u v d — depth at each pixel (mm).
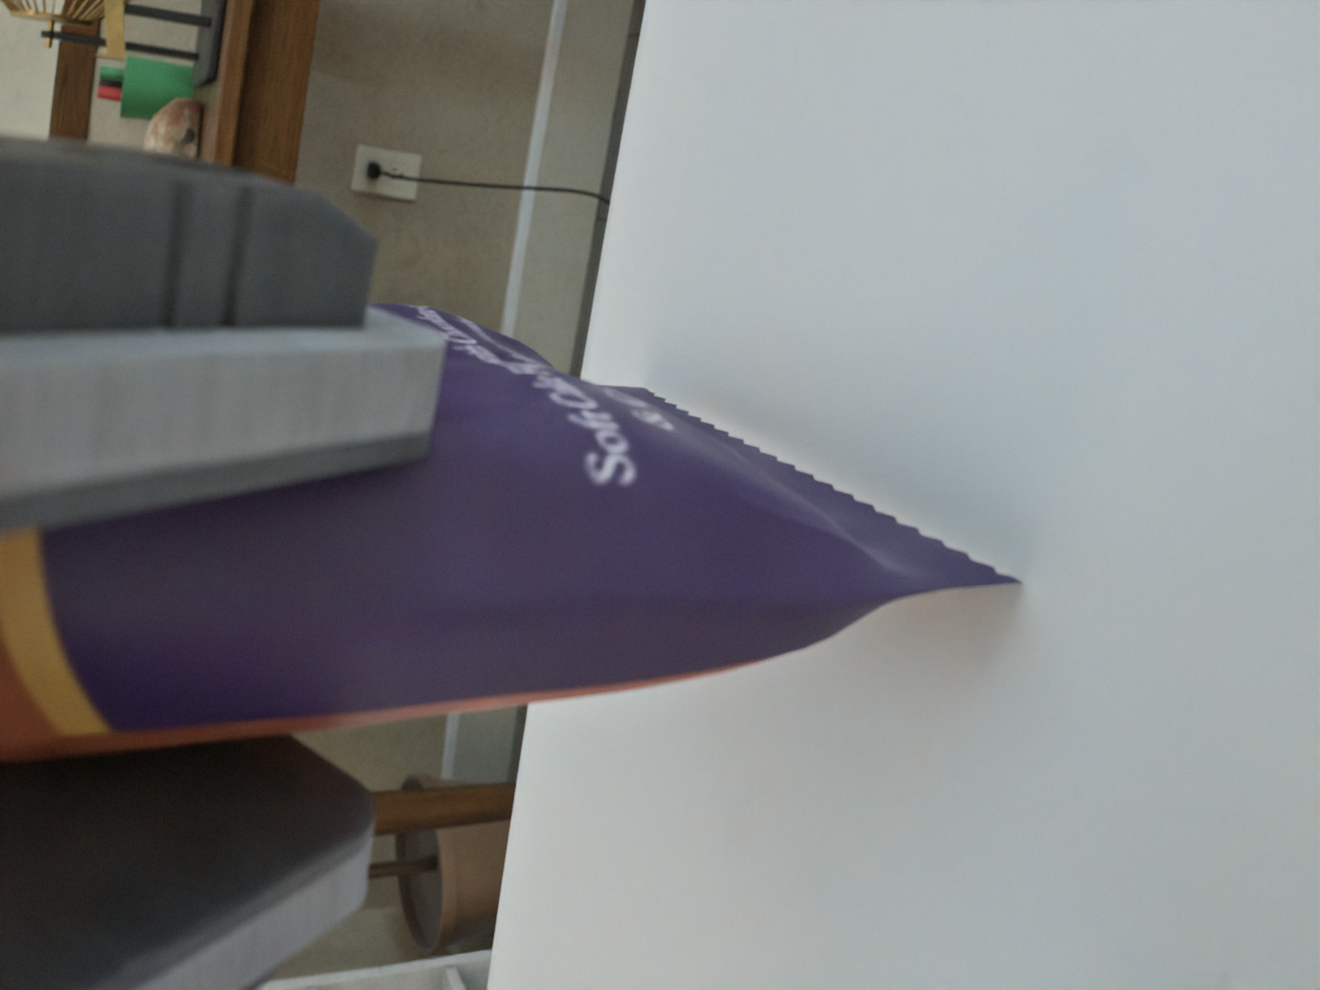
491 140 1674
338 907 67
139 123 1383
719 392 136
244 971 59
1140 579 80
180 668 60
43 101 1300
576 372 1849
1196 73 76
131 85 1221
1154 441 80
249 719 65
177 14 911
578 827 169
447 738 1976
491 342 110
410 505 66
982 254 97
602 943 160
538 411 75
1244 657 72
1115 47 83
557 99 1697
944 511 100
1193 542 76
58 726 58
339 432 54
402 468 66
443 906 1618
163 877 57
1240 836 71
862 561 83
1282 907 67
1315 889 65
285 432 50
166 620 58
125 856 58
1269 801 69
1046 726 88
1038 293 90
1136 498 81
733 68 135
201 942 55
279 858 63
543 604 71
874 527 101
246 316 50
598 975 161
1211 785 73
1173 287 78
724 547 78
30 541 53
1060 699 87
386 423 58
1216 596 74
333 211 54
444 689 72
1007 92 94
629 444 75
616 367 162
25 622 53
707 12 142
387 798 1275
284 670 64
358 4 1493
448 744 1979
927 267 103
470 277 1732
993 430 95
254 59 915
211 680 61
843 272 115
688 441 81
